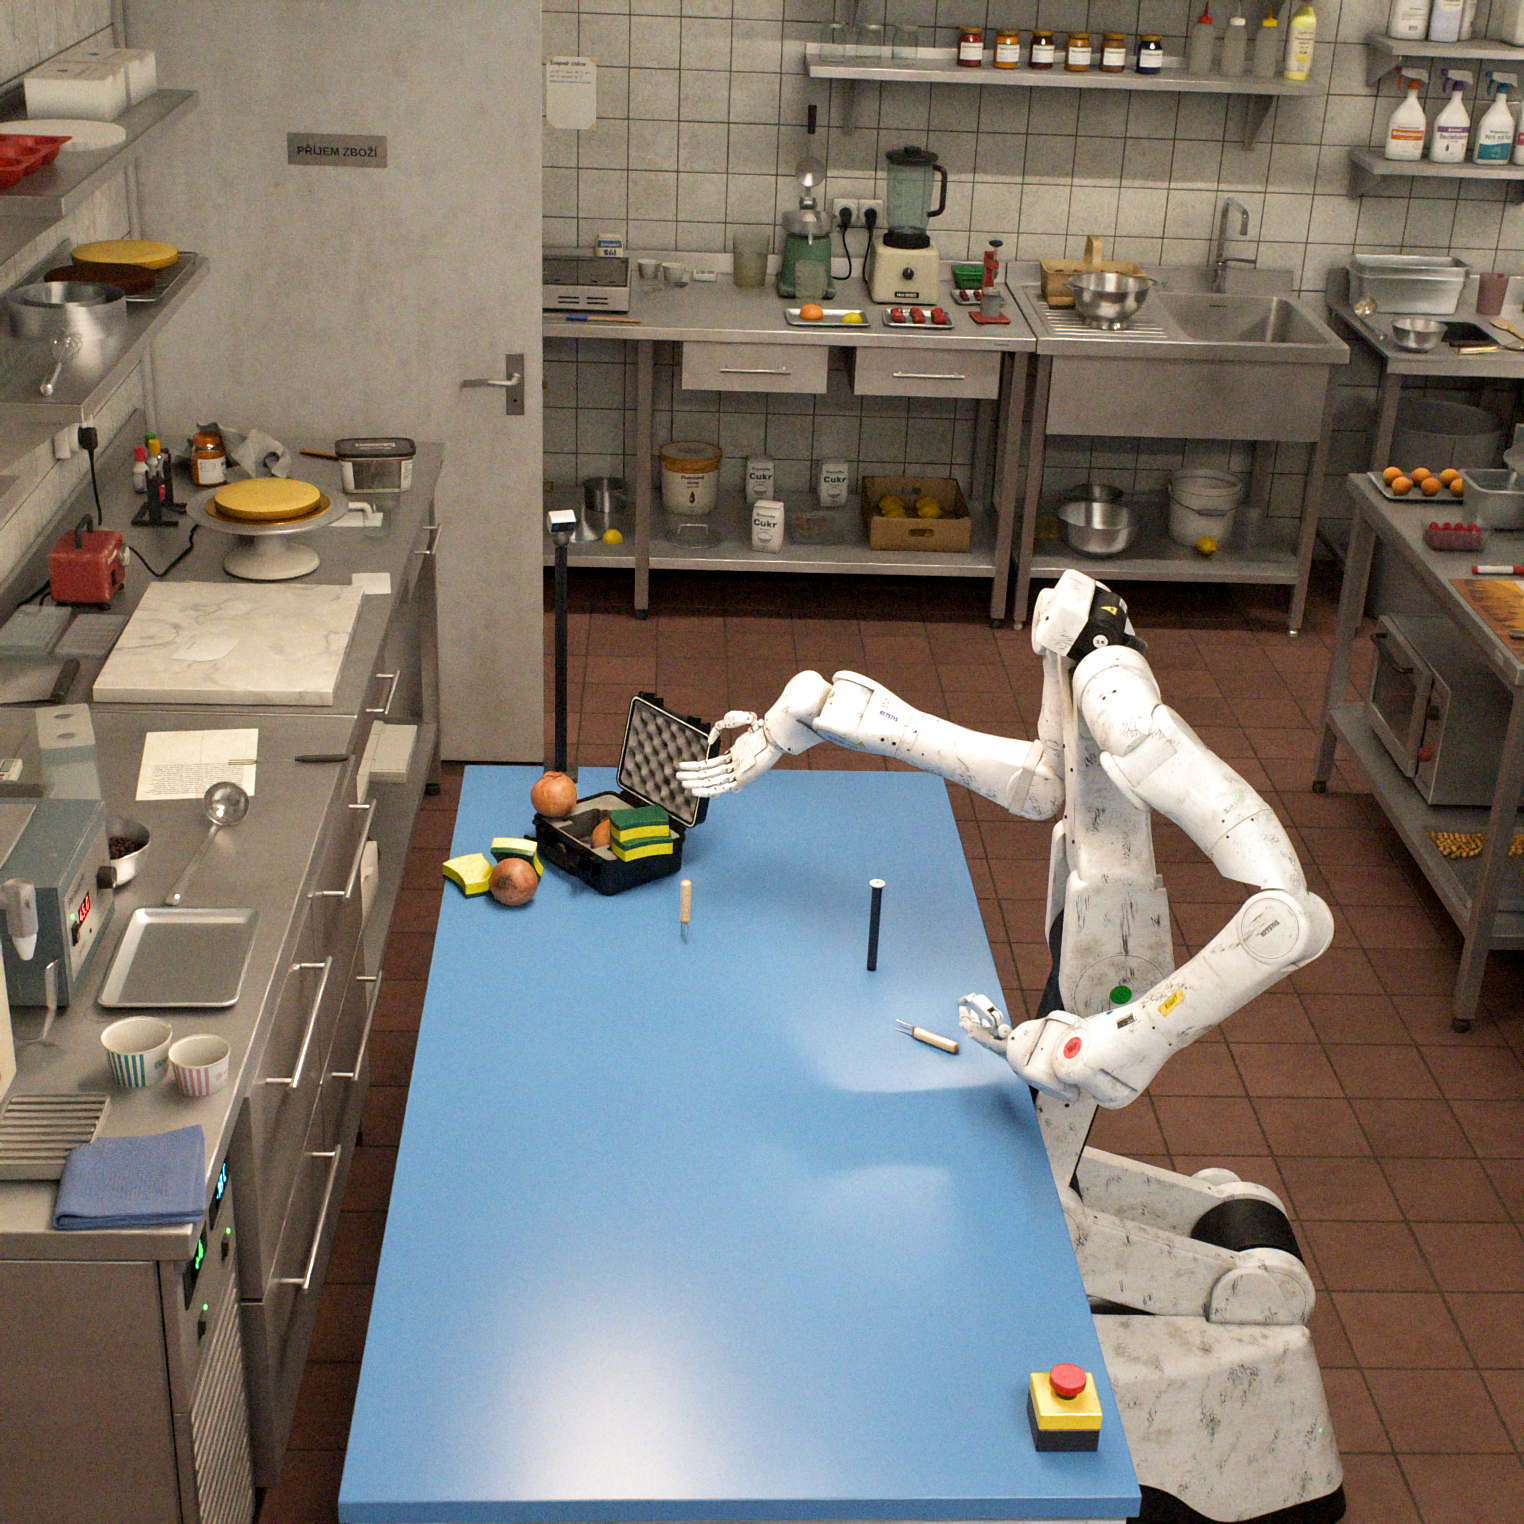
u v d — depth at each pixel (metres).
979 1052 3.134
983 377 6.312
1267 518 7.250
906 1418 2.452
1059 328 6.380
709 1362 2.522
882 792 3.880
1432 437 6.550
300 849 3.303
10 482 3.180
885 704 3.249
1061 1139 3.138
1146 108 6.669
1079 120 6.676
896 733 3.242
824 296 6.533
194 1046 2.753
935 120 6.659
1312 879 5.277
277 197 5.025
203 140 4.965
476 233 5.078
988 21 6.542
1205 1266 3.196
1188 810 2.626
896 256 6.478
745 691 6.146
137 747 3.596
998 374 6.310
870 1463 2.387
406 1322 2.562
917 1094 3.032
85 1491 2.626
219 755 3.581
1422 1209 4.107
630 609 6.668
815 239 6.495
